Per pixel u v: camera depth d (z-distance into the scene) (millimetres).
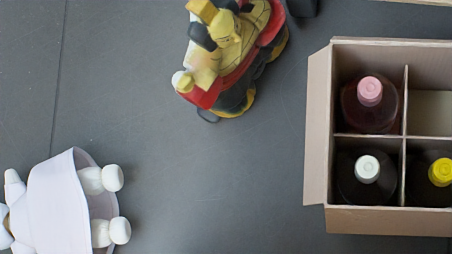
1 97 1617
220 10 1307
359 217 1294
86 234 1491
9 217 1550
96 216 1598
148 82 1620
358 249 1601
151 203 1605
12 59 1622
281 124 1616
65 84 1619
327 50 1288
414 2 1481
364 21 1629
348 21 1629
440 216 1282
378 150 1557
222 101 1499
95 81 1619
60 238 1508
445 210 1266
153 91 1619
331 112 1340
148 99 1618
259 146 1613
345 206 1266
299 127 1615
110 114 1615
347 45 1295
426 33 1628
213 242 1600
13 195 1545
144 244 1599
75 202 1493
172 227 1602
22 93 1617
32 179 1523
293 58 1624
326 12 1630
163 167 1609
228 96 1498
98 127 1614
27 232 1525
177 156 1611
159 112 1616
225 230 1602
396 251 1601
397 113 1606
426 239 1602
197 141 1613
